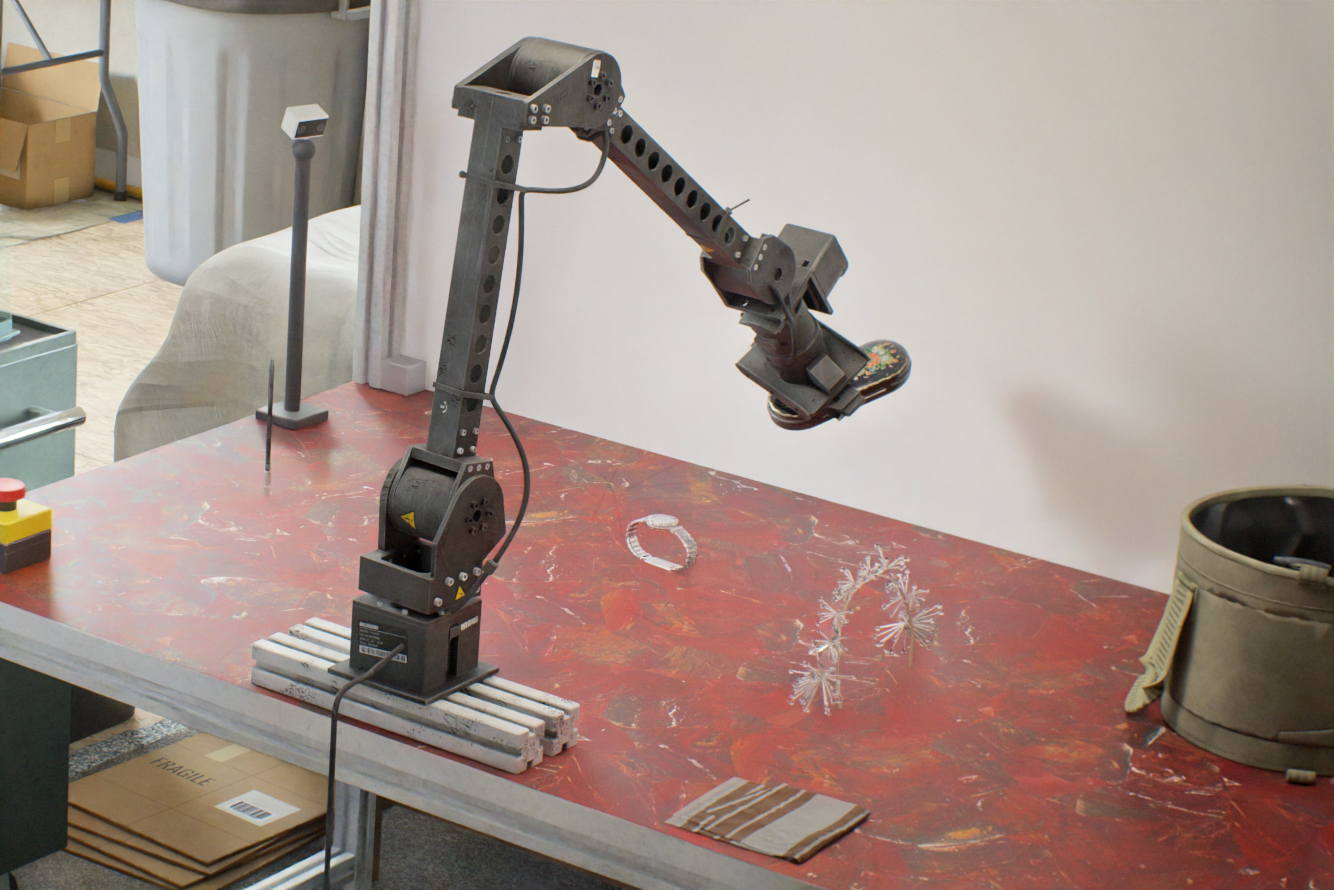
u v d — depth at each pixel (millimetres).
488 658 3304
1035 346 3591
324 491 3737
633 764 3080
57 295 7287
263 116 7212
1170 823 3003
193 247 7341
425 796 3116
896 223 3663
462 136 3989
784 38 3699
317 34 7185
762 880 2890
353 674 3128
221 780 4899
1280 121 3369
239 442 3880
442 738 3088
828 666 3324
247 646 3303
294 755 3199
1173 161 3450
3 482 3477
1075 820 3003
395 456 3860
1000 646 3394
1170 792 3068
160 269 7427
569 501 3745
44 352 4203
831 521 3723
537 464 3858
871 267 3693
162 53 7245
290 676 3193
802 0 3676
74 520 3612
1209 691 3145
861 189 3680
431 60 3993
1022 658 3366
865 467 3750
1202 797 3060
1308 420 3417
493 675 3264
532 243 3960
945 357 3660
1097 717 3229
